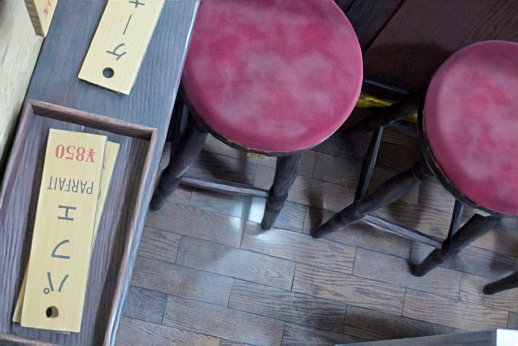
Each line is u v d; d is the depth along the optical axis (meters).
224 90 1.179
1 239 0.679
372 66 1.801
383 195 1.495
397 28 1.601
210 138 1.886
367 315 1.841
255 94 1.183
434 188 1.962
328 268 1.854
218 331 1.766
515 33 1.514
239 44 1.201
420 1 1.479
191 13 0.778
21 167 0.699
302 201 1.887
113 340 0.680
